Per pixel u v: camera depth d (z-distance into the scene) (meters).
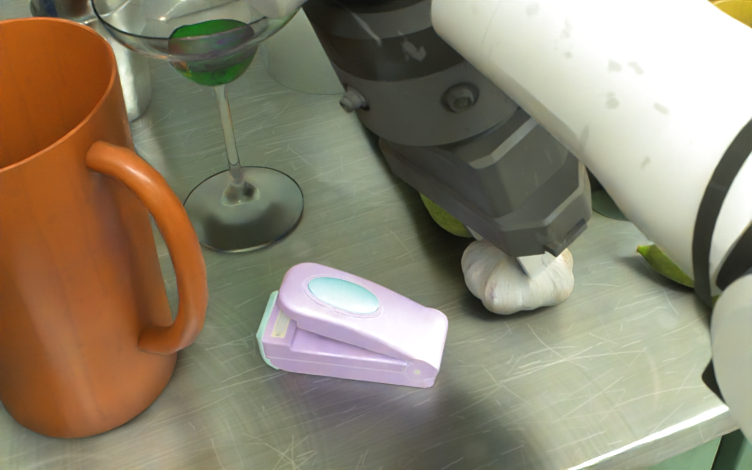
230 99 0.733
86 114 0.513
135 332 0.530
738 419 0.288
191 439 0.565
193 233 0.460
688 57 0.296
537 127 0.470
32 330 0.485
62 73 0.496
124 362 0.535
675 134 0.296
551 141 0.484
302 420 0.573
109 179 0.458
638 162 0.306
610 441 0.569
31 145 0.530
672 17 0.303
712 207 0.291
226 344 0.603
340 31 0.402
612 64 0.304
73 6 0.623
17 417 0.557
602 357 0.602
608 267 0.642
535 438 0.569
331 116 0.722
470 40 0.333
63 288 0.472
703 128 0.292
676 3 0.306
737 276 0.307
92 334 0.505
